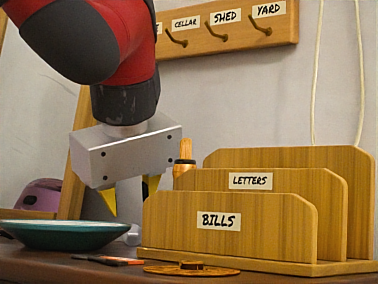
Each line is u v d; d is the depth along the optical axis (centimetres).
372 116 98.9
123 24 93.5
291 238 78.9
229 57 115.8
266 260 80.7
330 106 103.3
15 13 88.0
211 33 112.3
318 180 82.6
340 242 80.1
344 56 102.2
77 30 88.1
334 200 81.0
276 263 79.5
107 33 90.1
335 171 86.6
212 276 76.1
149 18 101.5
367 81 99.7
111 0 95.0
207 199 87.4
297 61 107.4
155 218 93.2
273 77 110.0
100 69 90.8
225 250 85.1
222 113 116.1
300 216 78.2
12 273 86.9
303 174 84.0
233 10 113.3
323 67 104.4
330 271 78.2
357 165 84.6
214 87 117.5
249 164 95.6
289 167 91.2
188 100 121.0
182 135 121.4
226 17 114.2
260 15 109.9
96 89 104.6
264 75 111.2
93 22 88.8
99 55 90.0
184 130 121.2
